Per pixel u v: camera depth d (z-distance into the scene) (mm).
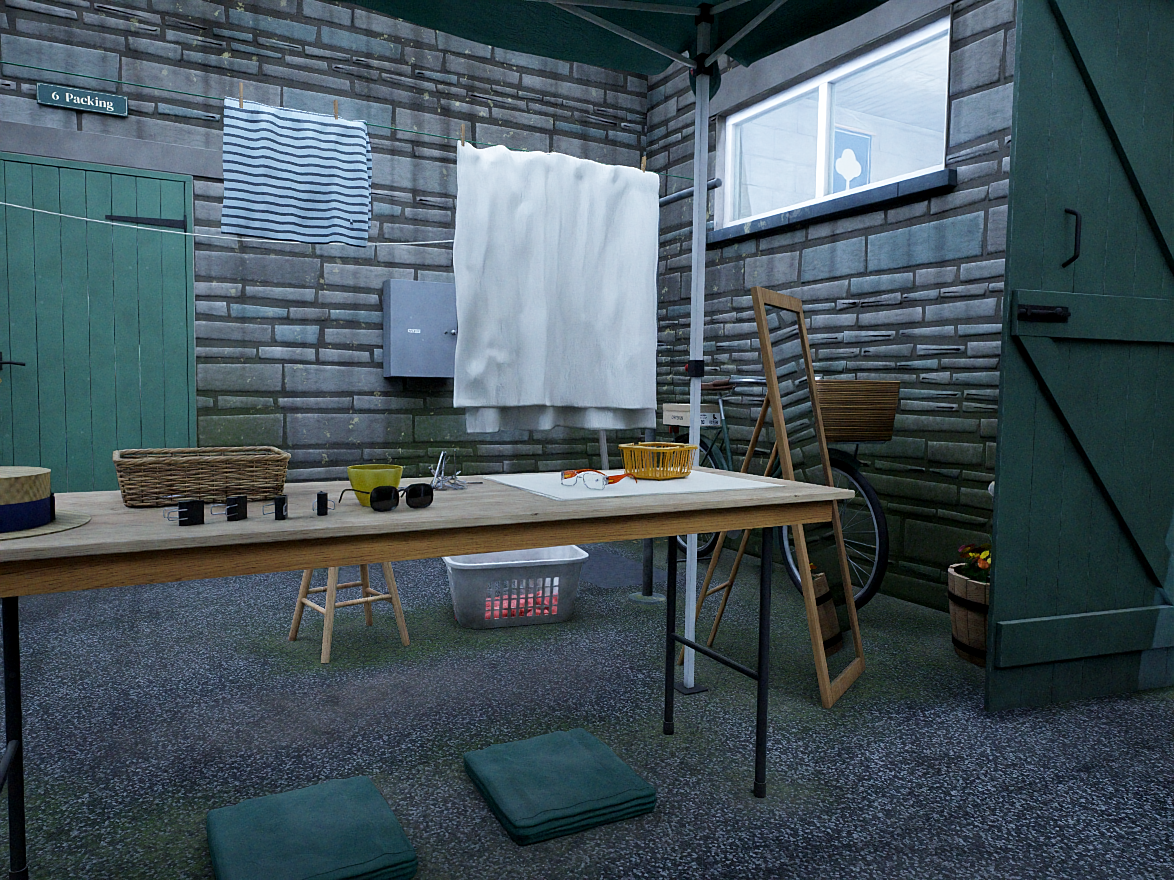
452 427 4955
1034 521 2352
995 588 2321
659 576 4058
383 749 2091
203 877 1540
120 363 4081
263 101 4327
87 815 1753
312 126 2416
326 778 1933
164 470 1417
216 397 4311
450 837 1689
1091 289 2364
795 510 1787
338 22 4483
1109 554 2458
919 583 3582
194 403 4252
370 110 4598
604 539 1552
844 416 3198
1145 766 2059
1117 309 2370
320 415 4574
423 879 1544
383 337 4704
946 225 3425
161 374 4173
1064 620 2383
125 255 4062
